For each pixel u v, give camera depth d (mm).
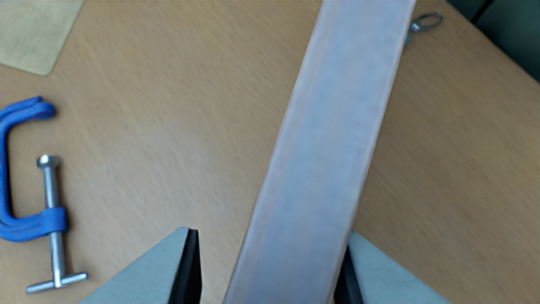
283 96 448
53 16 533
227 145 441
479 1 430
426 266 373
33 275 432
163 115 465
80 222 442
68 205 450
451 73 425
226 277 399
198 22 496
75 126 479
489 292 359
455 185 391
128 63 494
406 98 424
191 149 446
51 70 510
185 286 86
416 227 385
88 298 81
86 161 463
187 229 101
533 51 408
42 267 433
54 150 474
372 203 398
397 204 394
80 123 480
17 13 545
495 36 438
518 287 356
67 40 520
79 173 460
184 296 84
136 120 469
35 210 455
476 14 450
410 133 413
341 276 90
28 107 474
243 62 469
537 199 375
